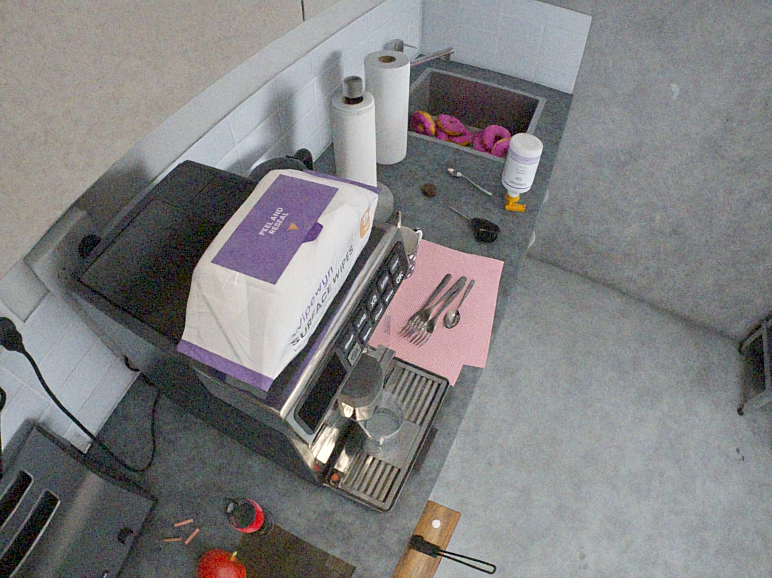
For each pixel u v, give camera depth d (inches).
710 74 43.39
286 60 35.35
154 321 18.34
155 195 22.31
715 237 59.63
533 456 61.98
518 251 38.76
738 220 55.19
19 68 5.80
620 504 56.47
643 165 58.26
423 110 61.77
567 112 52.71
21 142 6.36
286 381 16.06
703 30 40.33
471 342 33.41
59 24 6.09
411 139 48.42
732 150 48.55
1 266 6.79
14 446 21.66
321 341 17.09
